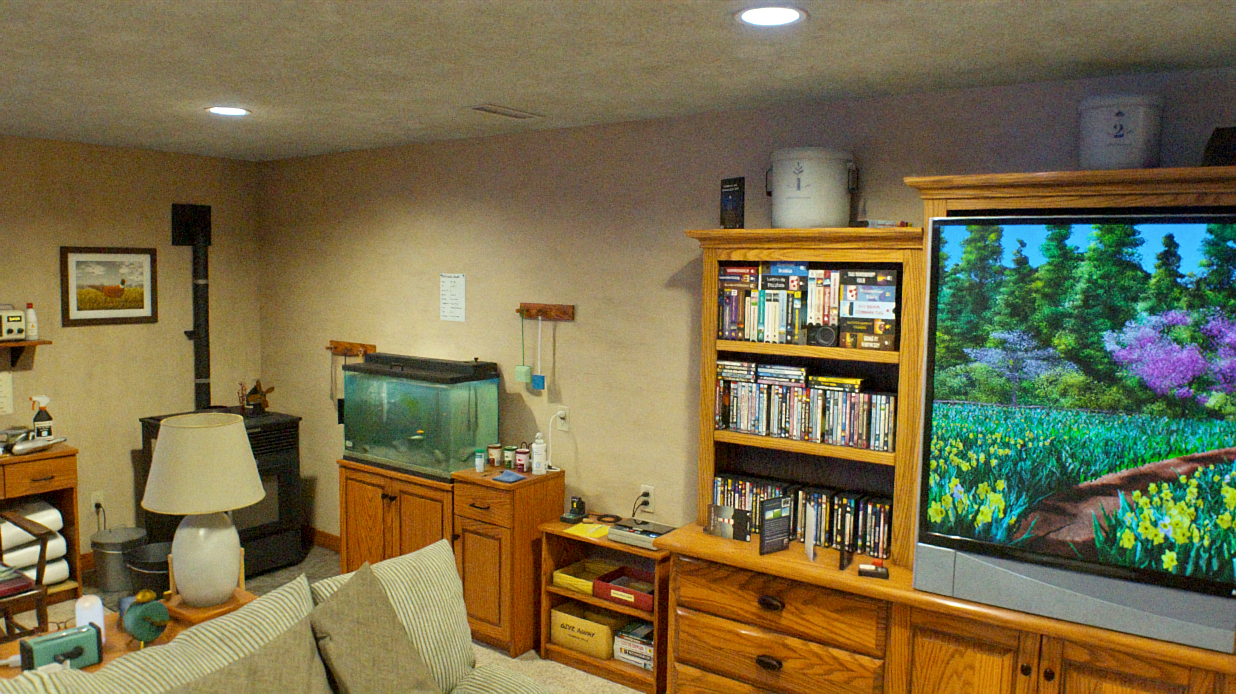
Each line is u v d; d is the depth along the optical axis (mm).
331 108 3540
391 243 4713
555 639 3762
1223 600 2177
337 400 5059
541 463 3879
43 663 1969
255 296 5448
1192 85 2564
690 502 3690
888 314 2894
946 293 2562
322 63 2739
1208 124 2546
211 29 2331
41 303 4430
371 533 4269
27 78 2929
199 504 2269
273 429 4711
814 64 2668
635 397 3828
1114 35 2229
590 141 3901
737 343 3201
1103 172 2401
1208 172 2255
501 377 4288
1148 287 2252
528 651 3856
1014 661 2488
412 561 2452
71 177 4515
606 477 3943
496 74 2887
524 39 2433
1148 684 2286
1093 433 2347
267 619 2080
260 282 5462
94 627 2073
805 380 3083
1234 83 2499
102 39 2422
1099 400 2335
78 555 4251
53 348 4491
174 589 4057
